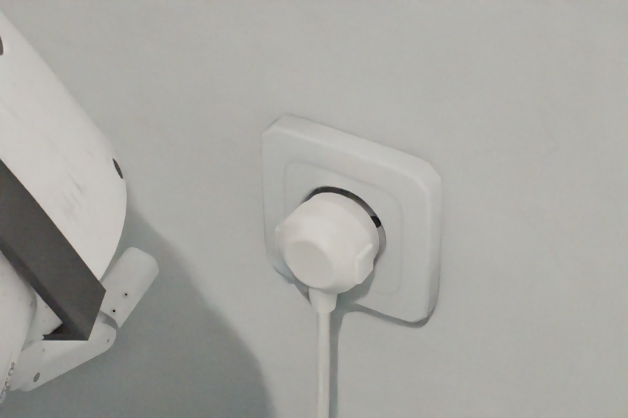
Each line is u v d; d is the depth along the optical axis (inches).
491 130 27.84
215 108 30.73
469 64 27.34
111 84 31.75
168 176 32.32
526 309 29.56
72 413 38.12
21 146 16.45
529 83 26.94
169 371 35.51
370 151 29.00
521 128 27.50
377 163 28.84
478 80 27.42
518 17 26.37
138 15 30.45
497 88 27.31
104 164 17.87
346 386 32.99
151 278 27.09
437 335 30.99
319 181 29.69
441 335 30.94
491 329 30.24
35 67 16.95
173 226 33.01
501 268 29.34
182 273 33.62
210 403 35.40
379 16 27.73
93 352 26.35
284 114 29.88
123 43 31.02
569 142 27.17
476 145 28.16
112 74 31.60
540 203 28.14
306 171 29.71
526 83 26.97
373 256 29.72
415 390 32.07
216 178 31.69
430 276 29.75
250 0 28.93
